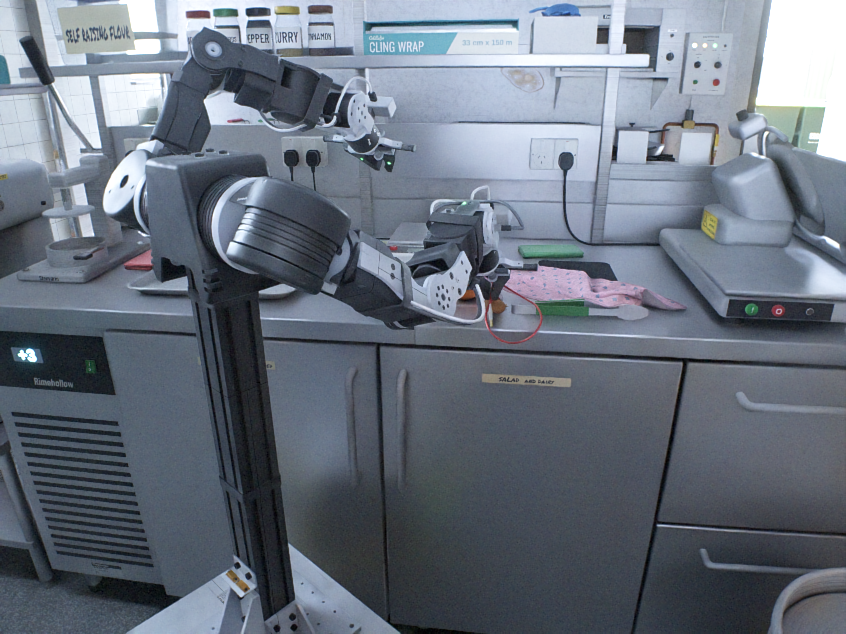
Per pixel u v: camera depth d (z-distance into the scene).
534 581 1.273
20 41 1.198
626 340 1.036
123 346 1.193
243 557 0.880
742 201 1.283
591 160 1.516
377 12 3.784
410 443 1.183
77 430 1.348
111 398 1.300
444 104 3.942
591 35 1.187
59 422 1.349
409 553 1.292
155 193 0.673
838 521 1.117
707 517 1.153
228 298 0.674
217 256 0.648
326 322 1.105
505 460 1.167
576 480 1.162
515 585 1.285
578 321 1.091
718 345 1.016
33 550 1.578
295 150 1.572
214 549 1.372
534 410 1.116
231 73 0.854
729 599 1.222
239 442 0.784
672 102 3.740
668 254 1.408
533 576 1.269
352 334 1.106
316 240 0.578
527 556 1.250
